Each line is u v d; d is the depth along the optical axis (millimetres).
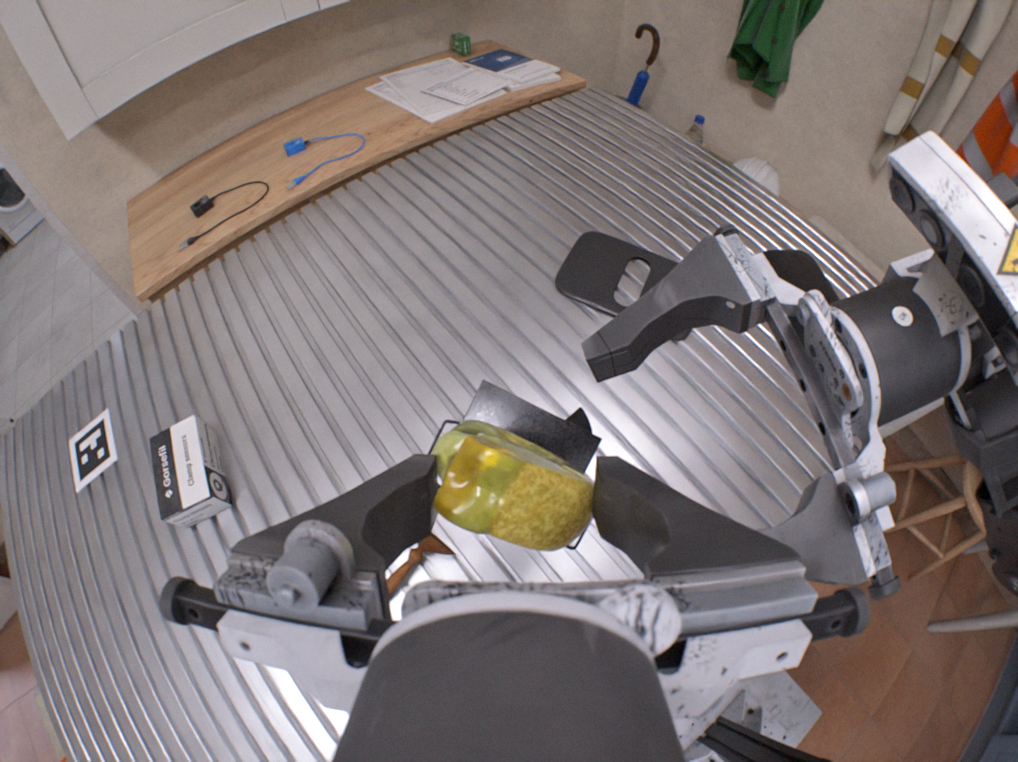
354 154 765
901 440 1245
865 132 860
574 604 63
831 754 786
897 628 948
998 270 71
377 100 881
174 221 707
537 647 52
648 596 65
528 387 511
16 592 356
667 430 482
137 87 499
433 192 685
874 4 587
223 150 825
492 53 973
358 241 634
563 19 1164
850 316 129
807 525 121
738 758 421
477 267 617
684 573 89
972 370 122
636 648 60
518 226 644
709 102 1255
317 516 116
